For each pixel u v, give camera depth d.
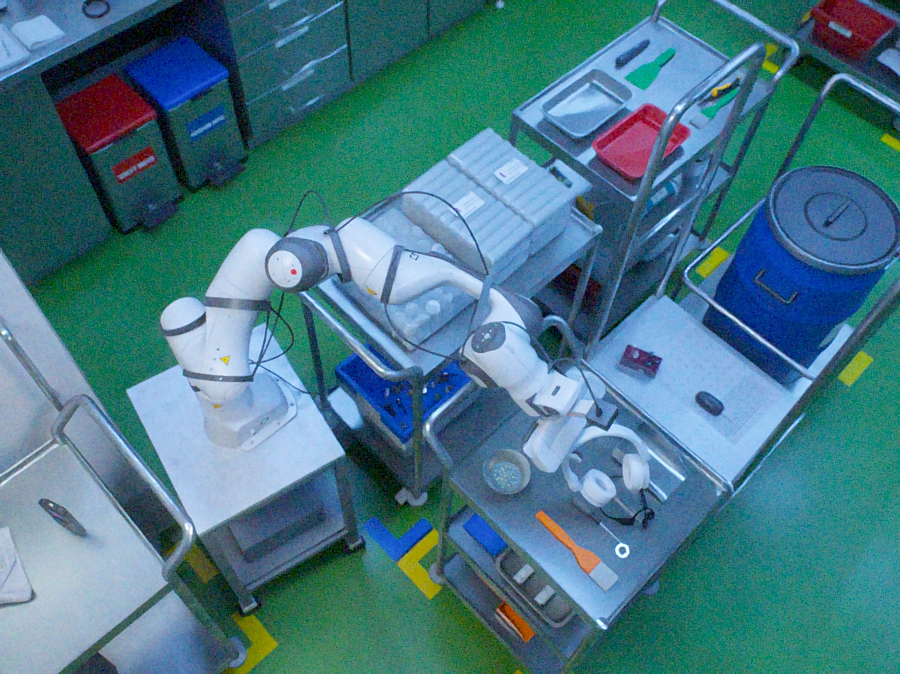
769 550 2.668
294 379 2.120
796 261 2.318
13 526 1.754
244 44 3.009
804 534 2.699
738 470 2.329
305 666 2.444
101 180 2.987
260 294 1.661
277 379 2.111
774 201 2.372
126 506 2.383
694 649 2.503
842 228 2.328
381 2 3.380
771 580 2.618
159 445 2.015
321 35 3.257
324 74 3.410
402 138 3.550
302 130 3.556
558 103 2.450
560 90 2.430
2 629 1.647
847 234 2.317
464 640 2.495
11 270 1.548
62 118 2.916
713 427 2.395
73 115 2.925
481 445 1.883
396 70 3.766
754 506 2.743
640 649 2.498
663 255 3.056
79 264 3.160
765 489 2.775
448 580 2.399
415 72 3.763
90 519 1.767
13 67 2.437
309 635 2.489
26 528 1.753
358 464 2.776
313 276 1.547
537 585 2.070
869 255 2.288
